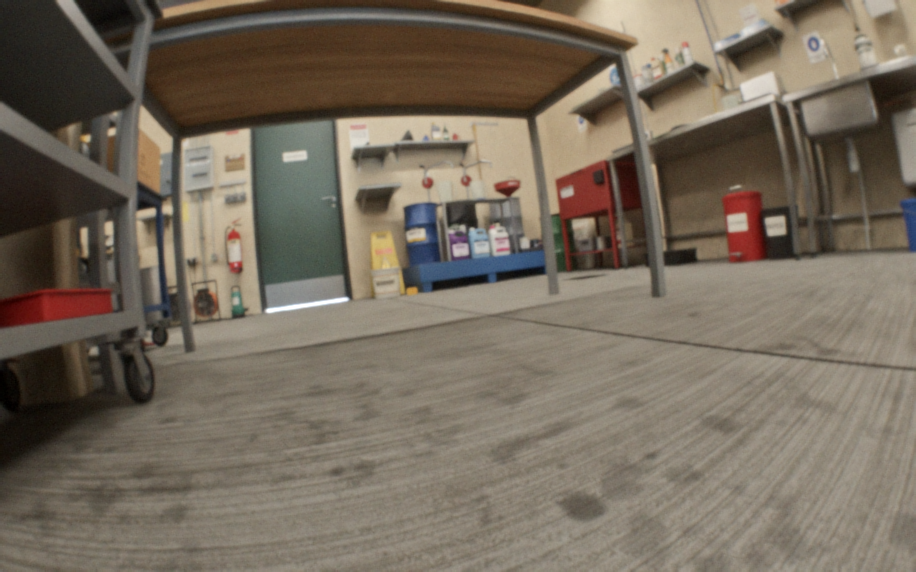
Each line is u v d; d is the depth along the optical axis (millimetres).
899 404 184
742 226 2027
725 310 808
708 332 652
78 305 444
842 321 468
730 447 266
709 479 234
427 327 1327
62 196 449
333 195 4137
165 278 1648
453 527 254
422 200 4320
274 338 1508
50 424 439
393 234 4210
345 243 4038
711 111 2560
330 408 564
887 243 1307
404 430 455
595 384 515
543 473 312
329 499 304
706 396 383
